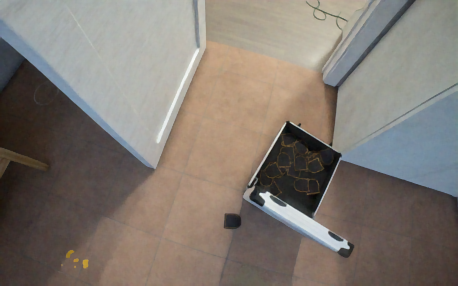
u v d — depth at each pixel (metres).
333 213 1.018
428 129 0.616
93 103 0.464
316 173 1.022
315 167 1.017
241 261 0.936
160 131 0.998
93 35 0.412
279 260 0.943
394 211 1.030
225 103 1.173
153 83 0.775
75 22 0.341
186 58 1.041
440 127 0.589
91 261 0.899
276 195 0.977
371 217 1.017
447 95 0.479
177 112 1.122
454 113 0.521
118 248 0.925
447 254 0.969
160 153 1.043
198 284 0.897
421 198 1.057
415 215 1.027
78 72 0.390
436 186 0.972
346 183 1.067
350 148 0.928
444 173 0.830
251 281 0.910
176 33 0.827
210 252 0.943
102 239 0.932
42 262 0.881
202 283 0.899
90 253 0.909
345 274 0.929
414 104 0.585
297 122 1.159
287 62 1.281
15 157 0.817
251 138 1.118
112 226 0.953
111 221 0.960
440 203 1.053
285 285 0.909
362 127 0.866
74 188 0.996
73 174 1.016
